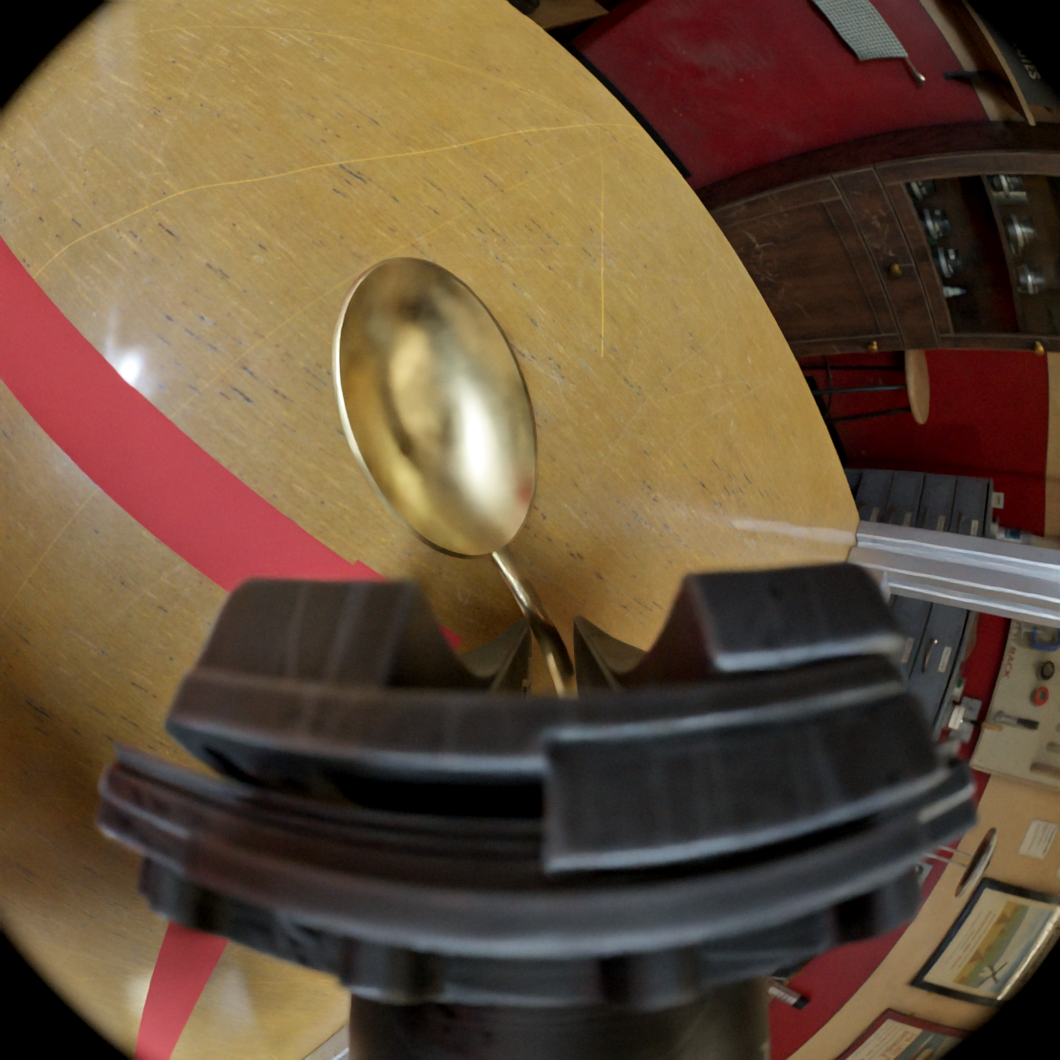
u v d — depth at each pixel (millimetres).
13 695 68
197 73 70
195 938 96
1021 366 923
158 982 77
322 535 125
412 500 129
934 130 543
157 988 75
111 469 89
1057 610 165
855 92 645
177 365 97
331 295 117
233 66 77
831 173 761
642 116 1140
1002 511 1250
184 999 82
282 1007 113
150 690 99
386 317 118
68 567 83
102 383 84
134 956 74
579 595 176
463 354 132
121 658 93
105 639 90
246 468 112
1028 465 1162
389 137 115
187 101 73
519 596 135
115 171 68
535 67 137
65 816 73
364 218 118
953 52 284
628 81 1029
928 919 660
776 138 959
